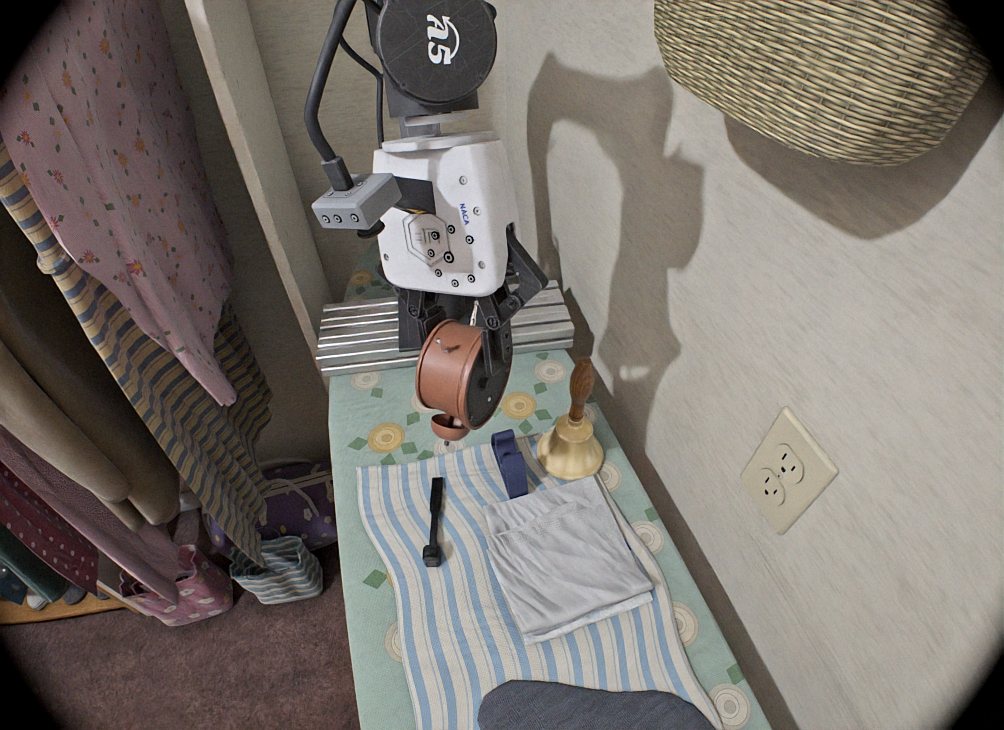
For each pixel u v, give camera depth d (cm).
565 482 59.0
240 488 85.9
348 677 121.2
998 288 22.3
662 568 52.0
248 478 88.9
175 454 64.5
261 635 127.8
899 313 28.7
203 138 83.8
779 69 20.9
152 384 63.7
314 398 137.2
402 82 23.5
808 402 38.1
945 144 23.2
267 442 144.2
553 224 85.5
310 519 134.7
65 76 37.8
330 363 69.5
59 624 125.6
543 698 42.9
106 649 122.3
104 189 43.5
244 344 100.9
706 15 24.4
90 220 41.5
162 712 112.6
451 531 55.0
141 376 60.9
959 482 26.5
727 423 49.5
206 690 117.3
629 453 75.4
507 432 57.5
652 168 52.3
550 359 73.5
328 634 128.6
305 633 128.6
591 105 62.1
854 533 35.6
